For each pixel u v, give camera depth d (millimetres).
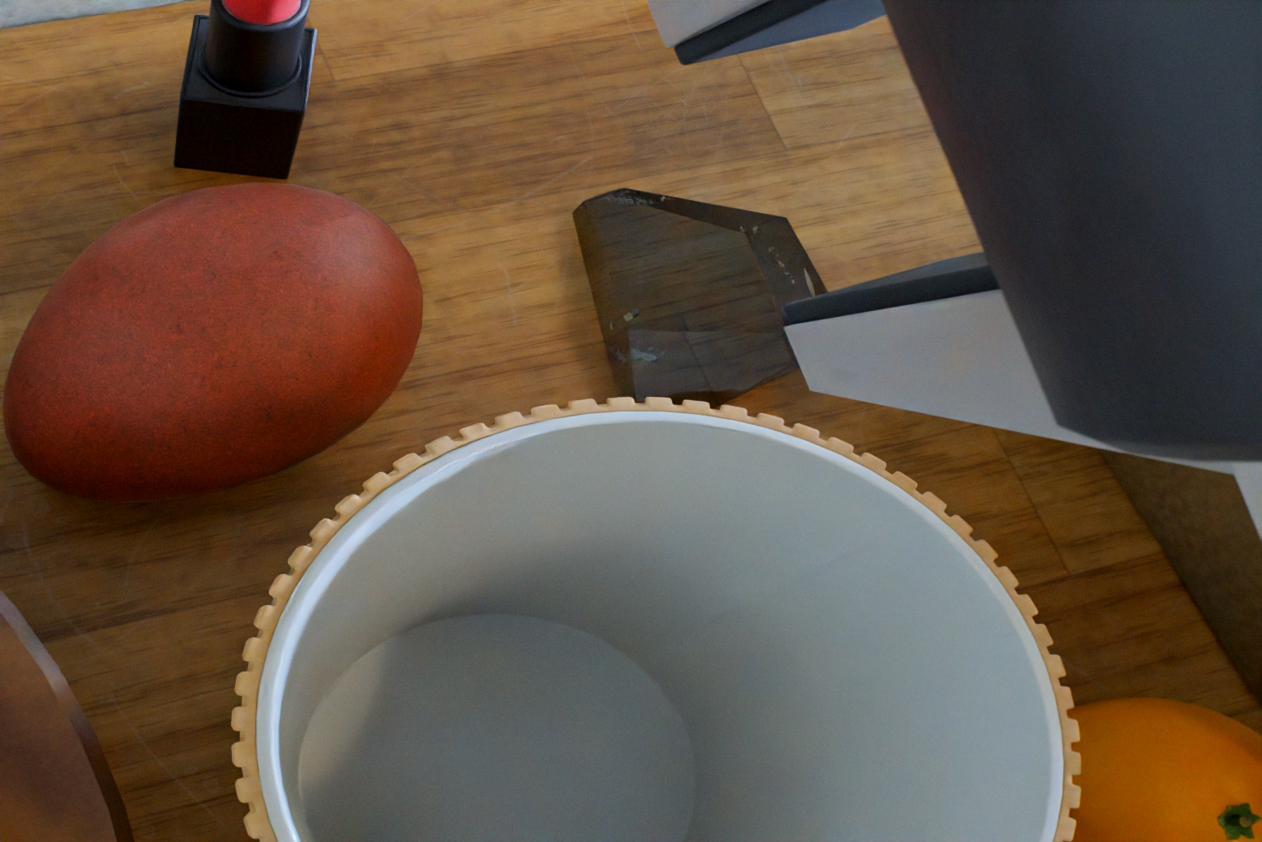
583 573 310
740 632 302
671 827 328
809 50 404
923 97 61
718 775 323
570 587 318
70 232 358
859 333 132
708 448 251
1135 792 300
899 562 254
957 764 253
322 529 229
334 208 314
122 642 328
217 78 335
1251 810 299
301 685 272
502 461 246
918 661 261
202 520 339
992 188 57
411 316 316
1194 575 362
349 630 293
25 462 308
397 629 328
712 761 326
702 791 328
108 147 366
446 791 323
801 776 294
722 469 257
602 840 325
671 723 335
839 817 278
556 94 389
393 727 326
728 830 312
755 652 302
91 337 297
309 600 229
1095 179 51
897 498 244
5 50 371
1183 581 366
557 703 333
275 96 338
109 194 362
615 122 389
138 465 301
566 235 376
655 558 295
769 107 397
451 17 392
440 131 381
